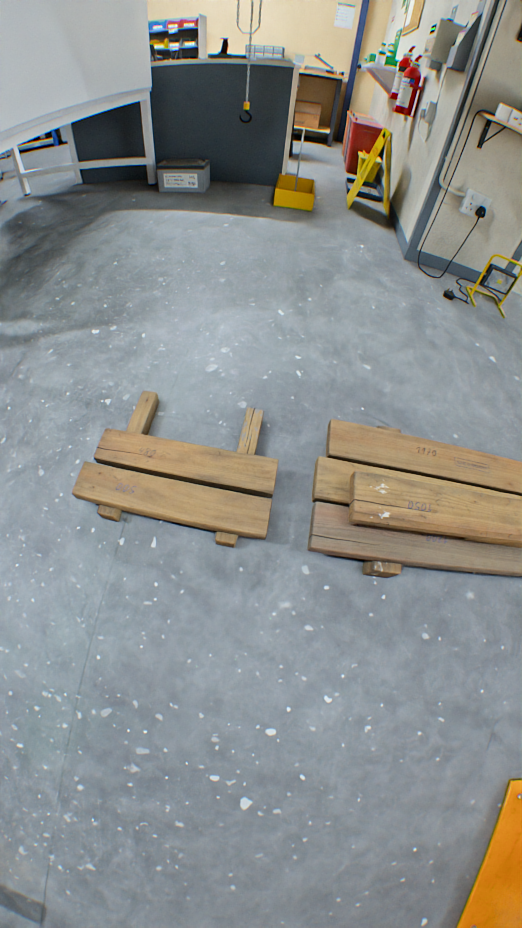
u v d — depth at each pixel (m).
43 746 0.566
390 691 0.681
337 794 0.557
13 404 1.017
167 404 1.038
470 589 0.804
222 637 0.738
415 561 0.729
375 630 0.755
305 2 1.691
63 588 0.762
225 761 0.597
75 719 0.613
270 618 0.765
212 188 1.958
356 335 1.241
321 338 1.217
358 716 0.654
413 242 1.503
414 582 0.814
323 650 0.731
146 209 1.756
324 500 0.805
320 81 2.568
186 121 1.641
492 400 1.141
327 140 3.210
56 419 0.996
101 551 0.816
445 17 0.717
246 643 0.734
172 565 0.813
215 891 0.413
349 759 0.601
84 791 0.525
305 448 0.989
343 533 0.756
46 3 0.467
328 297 1.350
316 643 0.739
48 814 0.475
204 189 1.890
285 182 1.945
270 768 0.592
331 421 0.900
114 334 1.183
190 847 0.477
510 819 0.454
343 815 0.527
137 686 0.669
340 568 0.829
